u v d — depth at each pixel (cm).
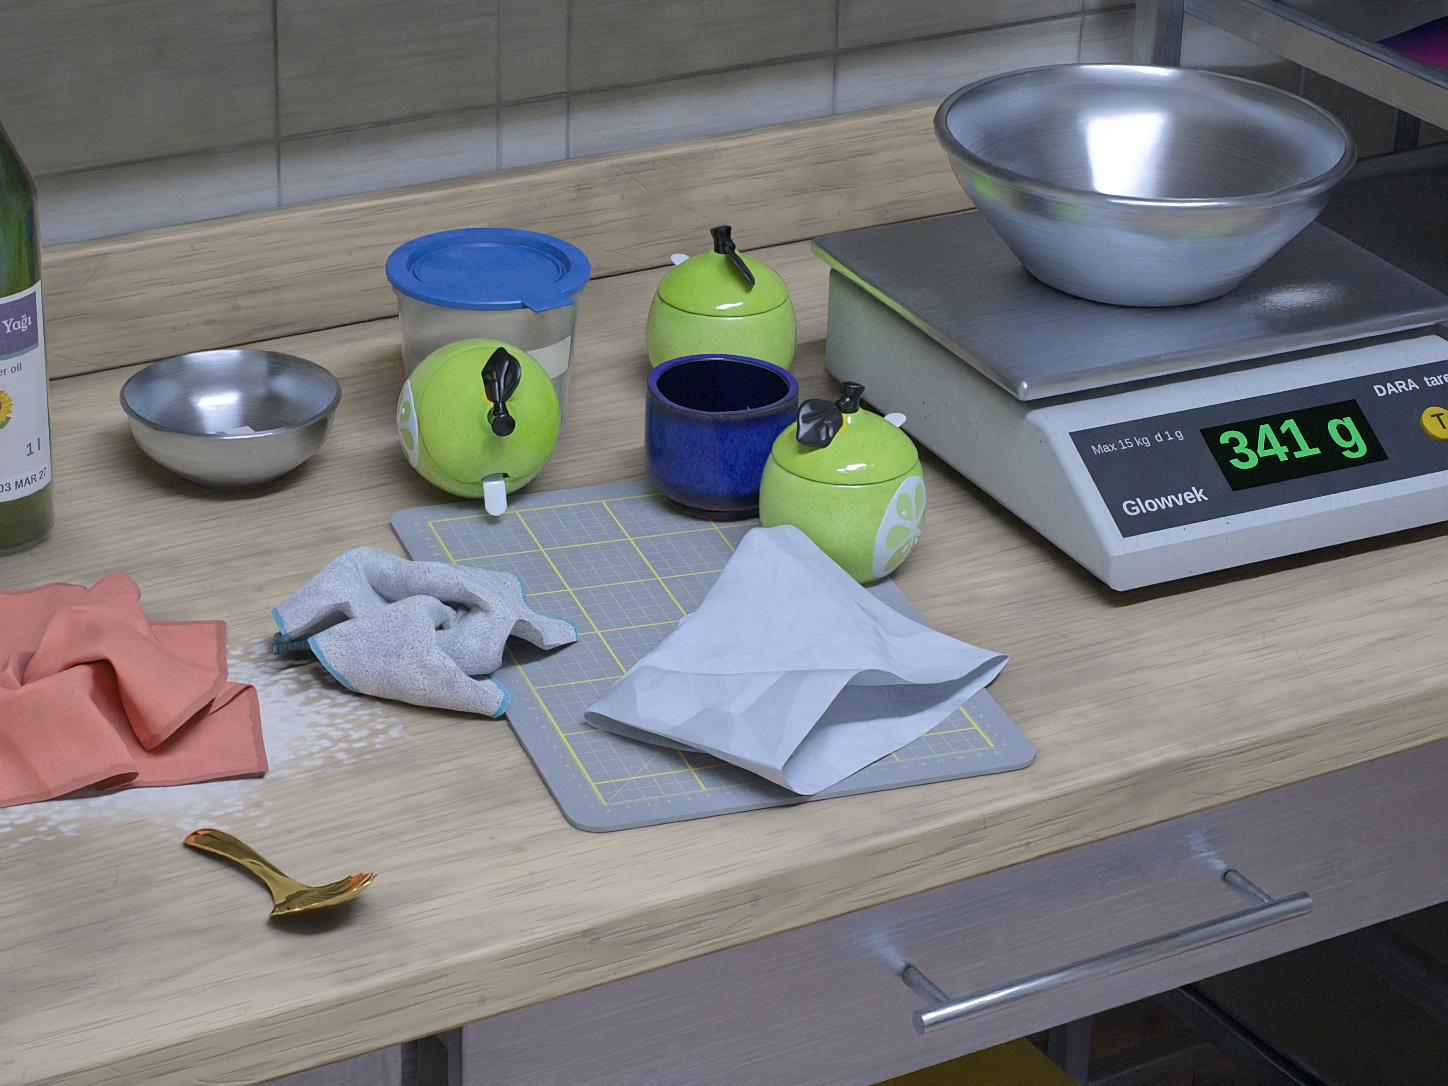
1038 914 180.0
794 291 229.4
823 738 174.1
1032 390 191.8
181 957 156.8
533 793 170.8
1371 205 249.3
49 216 211.0
